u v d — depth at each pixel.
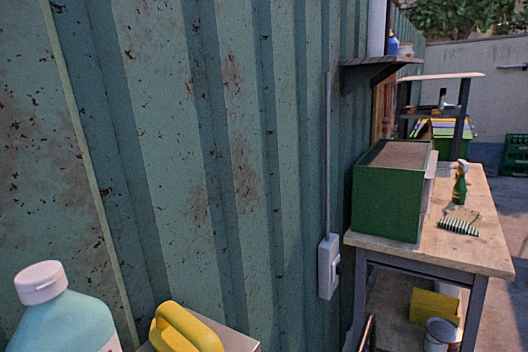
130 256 0.440
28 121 0.297
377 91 1.654
